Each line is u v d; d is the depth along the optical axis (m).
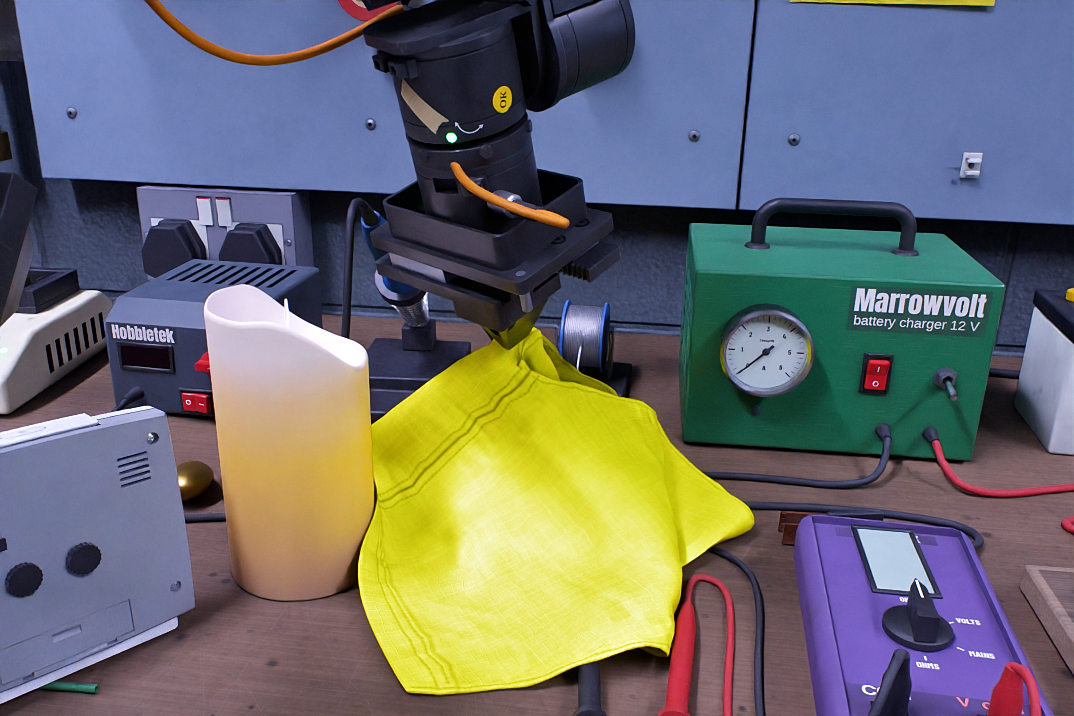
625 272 0.883
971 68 0.753
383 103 0.825
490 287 0.464
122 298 0.683
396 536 0.537
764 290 0.617
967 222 0.827
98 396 0.724
